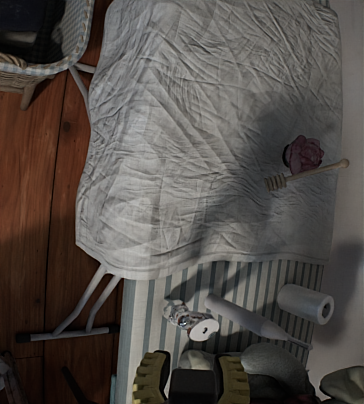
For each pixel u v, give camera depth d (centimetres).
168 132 35.1
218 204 40.4
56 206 112.6
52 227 112.3
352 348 66.3
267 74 43.8
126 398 35.8
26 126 104.8
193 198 38.2
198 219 38.8
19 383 88.8
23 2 45.7
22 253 107.1
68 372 113.6
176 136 35.8
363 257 67.0
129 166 34.6
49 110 108.6
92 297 122.3
